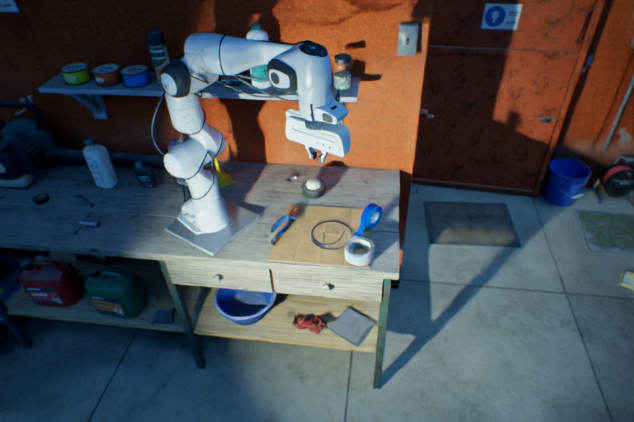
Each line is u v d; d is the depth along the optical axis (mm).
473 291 2653
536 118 2964
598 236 2965
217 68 1277
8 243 1854
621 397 2127
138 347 2440
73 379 2306
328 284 1754
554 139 3005
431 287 2688
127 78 1866
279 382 2251
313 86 1126
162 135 2229
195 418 2125
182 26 1868
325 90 1147
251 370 2308
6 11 1933
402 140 2055
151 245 1801
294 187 2068
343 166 2190
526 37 2675
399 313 2550
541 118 2945
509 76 2837
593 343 2356
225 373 2300
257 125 2115
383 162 2143
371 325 2121
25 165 2072
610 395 2137
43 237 1863
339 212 1911
